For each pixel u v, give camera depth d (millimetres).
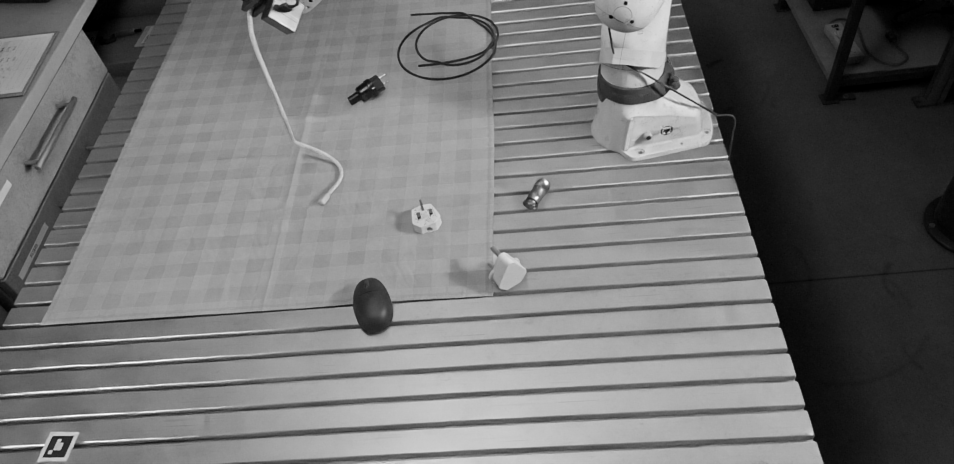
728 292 1165
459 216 1332
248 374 1164
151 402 1151
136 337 1236
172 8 1912
